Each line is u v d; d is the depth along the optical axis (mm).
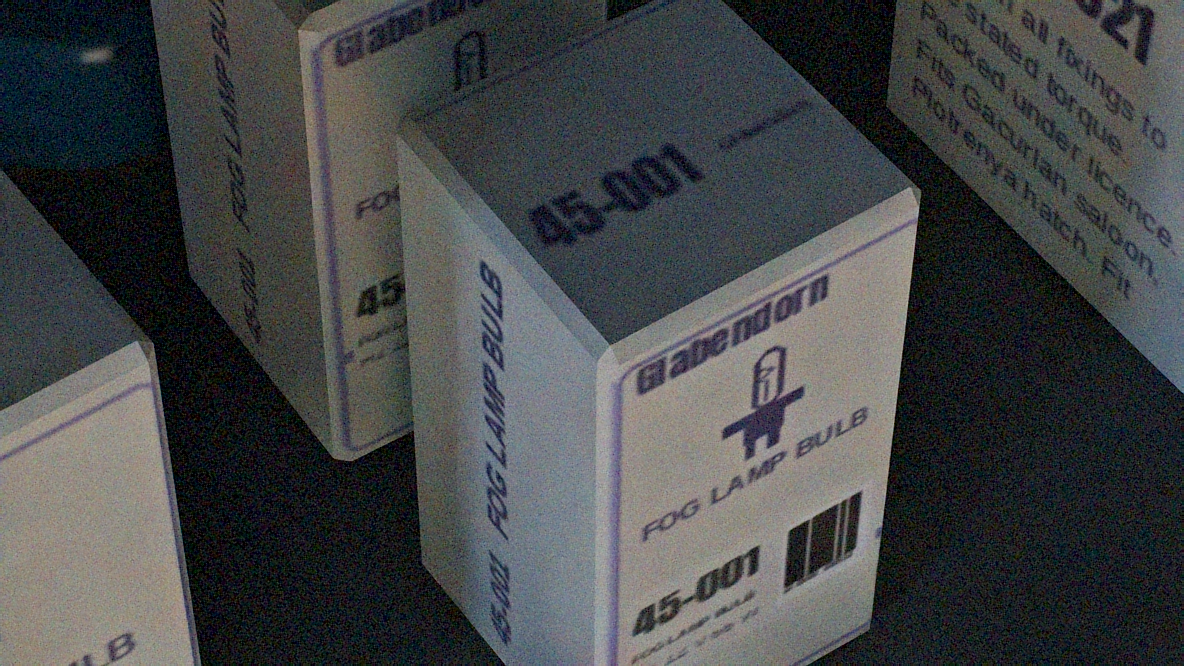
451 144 320
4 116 409
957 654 371
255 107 353
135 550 299
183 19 360
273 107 349
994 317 401
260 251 374
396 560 378
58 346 281
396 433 386
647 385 311
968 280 404
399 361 377
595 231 314
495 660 370
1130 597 375
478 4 342
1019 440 389
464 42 345
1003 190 405
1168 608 374
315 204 352
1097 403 393
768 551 346
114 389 281
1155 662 370
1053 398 393
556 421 321
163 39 369
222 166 372
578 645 345
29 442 279
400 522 381
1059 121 388
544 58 327
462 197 317
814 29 430
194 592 375
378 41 337
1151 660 370
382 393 379
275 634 372
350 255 359
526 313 315
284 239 365
